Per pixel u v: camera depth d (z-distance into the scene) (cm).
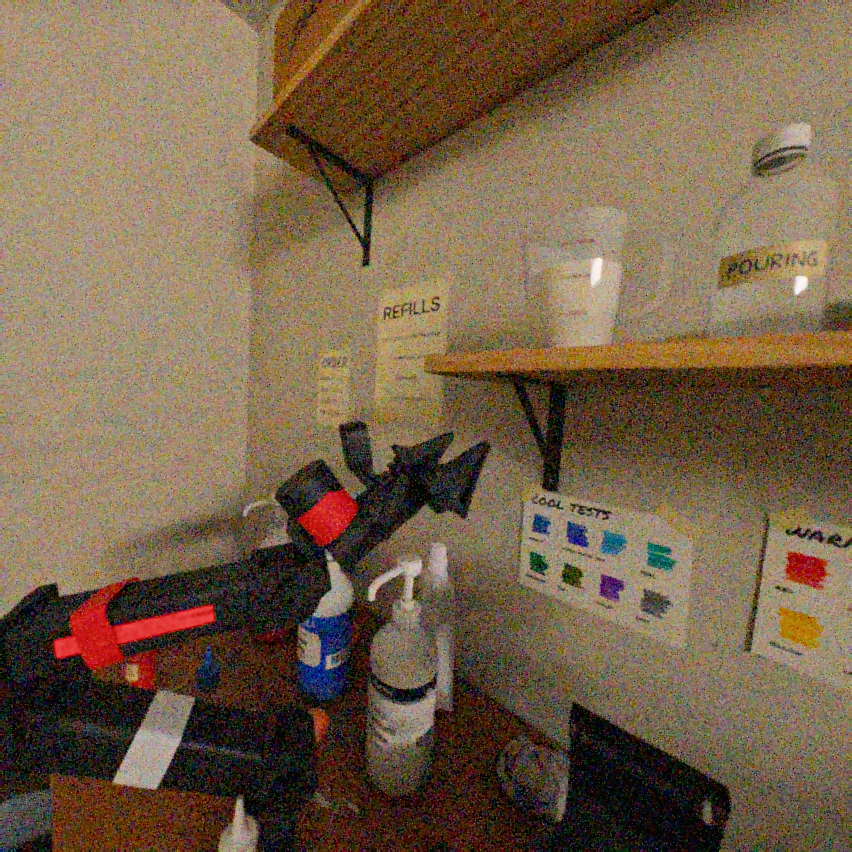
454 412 67.8
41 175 90.9
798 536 37.0
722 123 41.1
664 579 44.9
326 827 40.8
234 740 34.7
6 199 86.9
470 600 65.4
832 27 35.4
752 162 29.3
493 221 61.8
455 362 41.4
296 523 34.9
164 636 31.2
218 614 32.5
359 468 36.2
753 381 33.0
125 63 101.4
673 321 44.3
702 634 42.5
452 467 34.2
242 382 133.3
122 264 104.4
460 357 40.9
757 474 39.2
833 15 35.3
